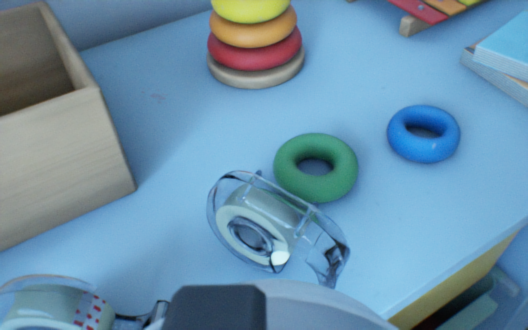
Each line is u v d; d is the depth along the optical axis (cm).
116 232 34.9
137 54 53.0
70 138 31.5
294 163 36.4
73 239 34.6
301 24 56.0
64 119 30.4
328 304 7.5
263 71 46.9
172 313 5.2
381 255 32.3
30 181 31.8
